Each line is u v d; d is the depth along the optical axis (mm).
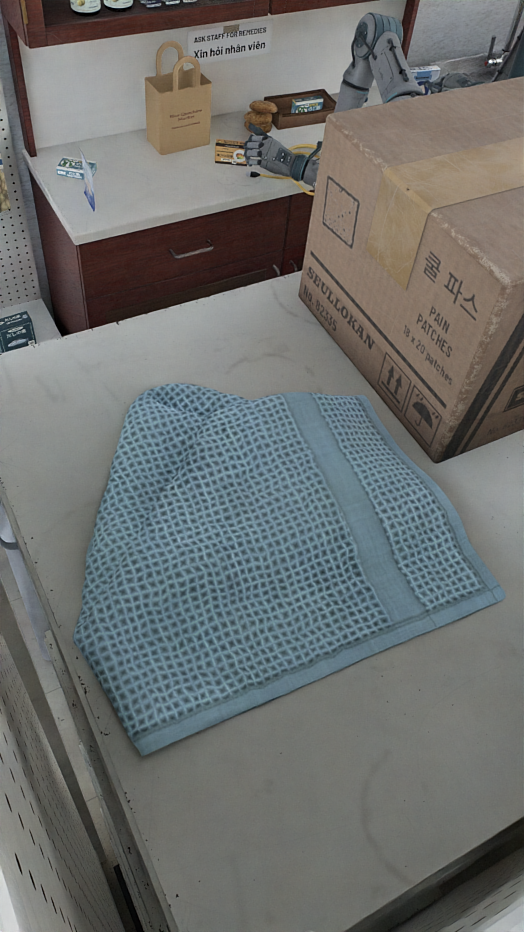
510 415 529
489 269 419
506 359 469
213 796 385
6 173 2025
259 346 596
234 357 586
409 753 406
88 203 1895
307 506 473
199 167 2036
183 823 376
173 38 1991
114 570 437
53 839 410
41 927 215
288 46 2166
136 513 468
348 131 500
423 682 431
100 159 2024
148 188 1956
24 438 521
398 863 372
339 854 372
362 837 378
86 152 2041
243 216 2028
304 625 446
